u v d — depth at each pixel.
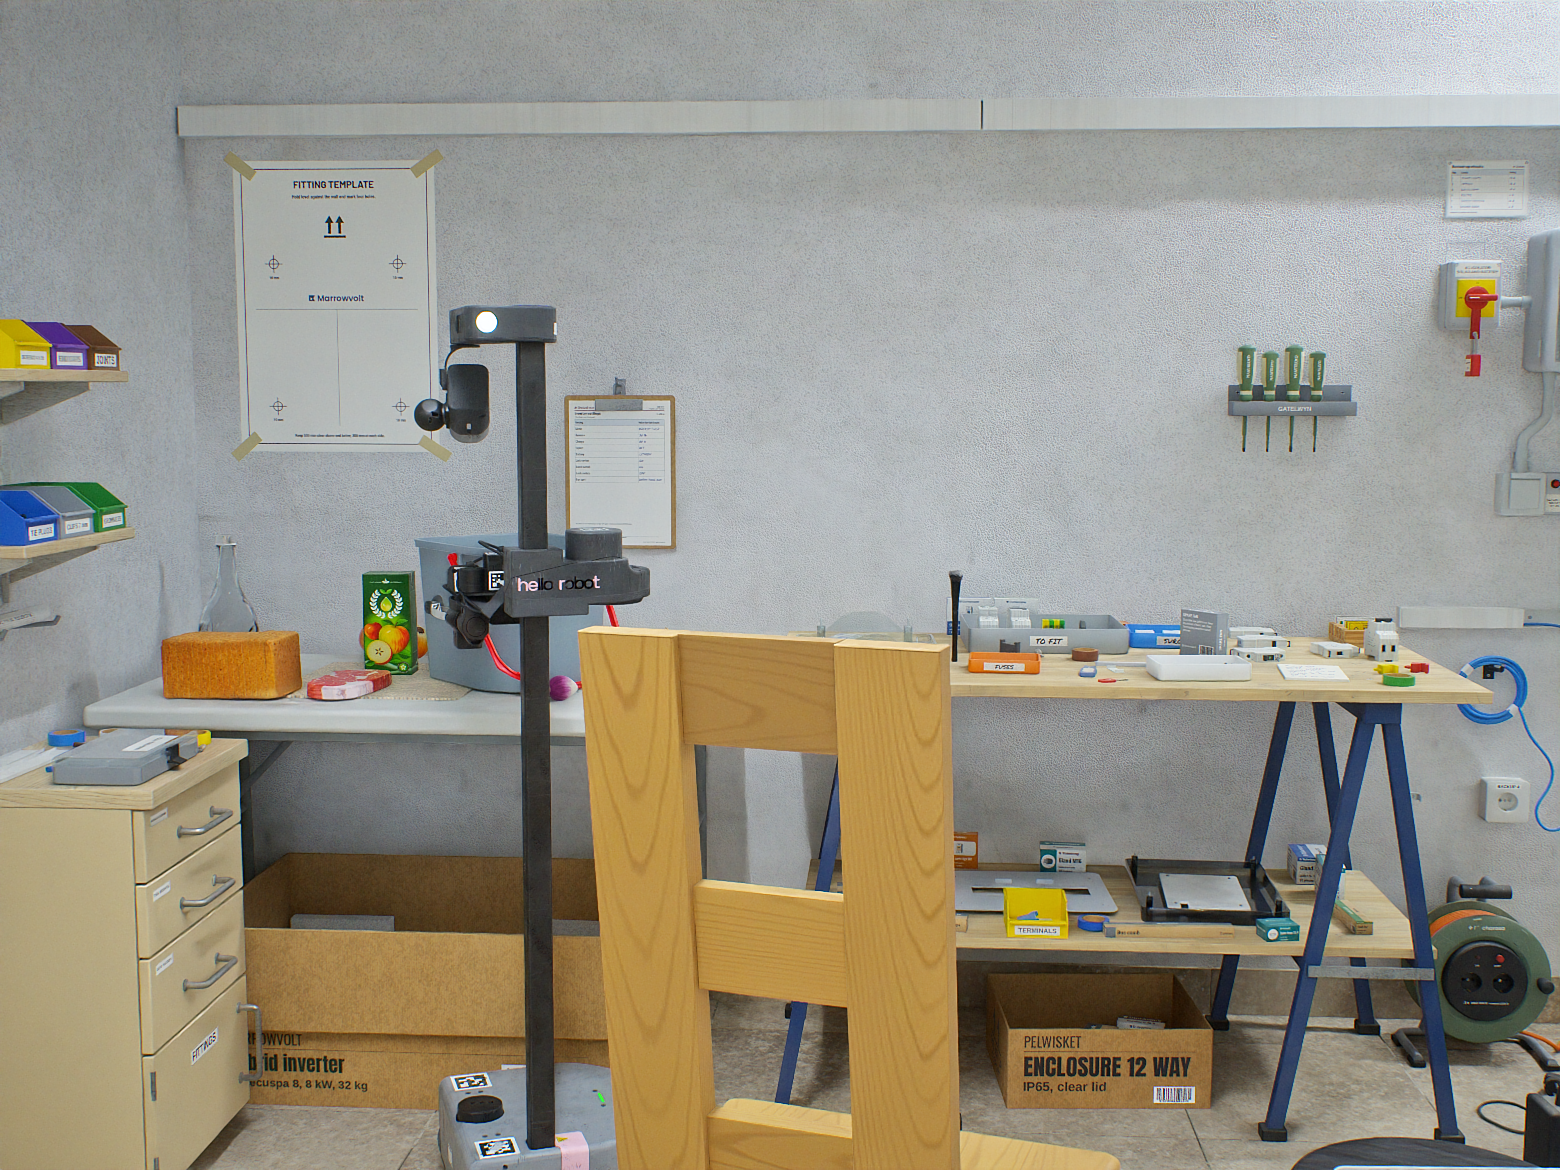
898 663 1.332
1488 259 3.390
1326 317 3.424
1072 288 3.451
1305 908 3.184
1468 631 3.475
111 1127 2.614
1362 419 3.442
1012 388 3.482
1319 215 3.403
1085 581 3.516
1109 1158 1.855
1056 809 3.573
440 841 3.672
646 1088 1.510
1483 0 3.337
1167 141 3.407
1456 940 3.310
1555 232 3.265
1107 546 3.505
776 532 3.548
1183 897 3.192
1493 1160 1.890
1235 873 3.413
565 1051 3.070
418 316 3.545
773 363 3.509
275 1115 3.078
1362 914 3.066
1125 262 3.438
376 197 3.523
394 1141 2.973
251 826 3.578
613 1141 2.611
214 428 3.603
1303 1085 3.222
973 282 3.463
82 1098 2.611
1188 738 3.538
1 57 2.813
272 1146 2.952
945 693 1.340
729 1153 1.508
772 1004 3.637
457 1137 2.646
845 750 1.365
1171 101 3.357
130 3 3.283
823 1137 1.471
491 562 2.735
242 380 3.585
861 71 3.431
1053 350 3.468
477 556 3.103
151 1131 2.612
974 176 3.440
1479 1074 3.276
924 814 1.356
